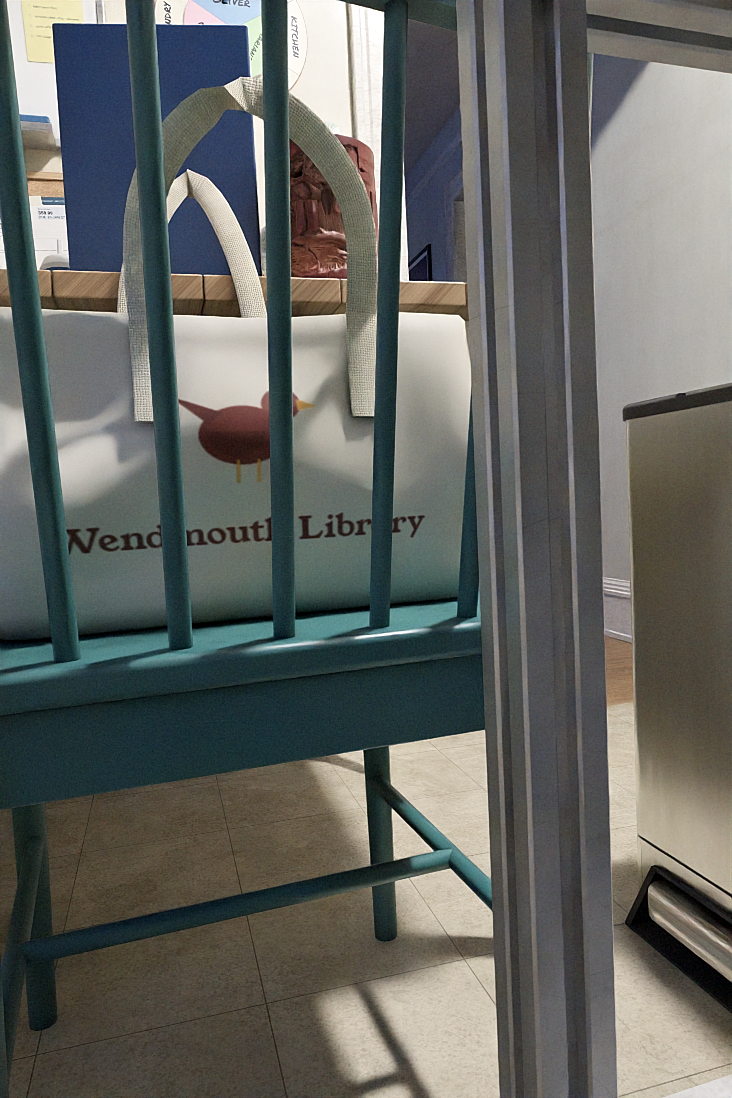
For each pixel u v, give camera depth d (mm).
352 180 532
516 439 296
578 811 314
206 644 452
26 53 1391
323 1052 739
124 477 491
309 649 447
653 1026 752
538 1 299
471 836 1189
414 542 568
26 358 381
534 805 306
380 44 1559
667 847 915
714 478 801
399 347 564
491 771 336
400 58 410
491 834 340
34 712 408
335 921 968
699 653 840
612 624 2708
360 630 475
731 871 815
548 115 302
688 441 835
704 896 858
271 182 403
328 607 554
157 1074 721
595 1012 319
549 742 306
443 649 476
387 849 910
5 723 404
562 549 313
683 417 840
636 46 336
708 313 2172
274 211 406
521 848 313
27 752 408
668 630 887
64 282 663
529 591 300
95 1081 716
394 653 465
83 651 449
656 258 2375
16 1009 514
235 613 530
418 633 471
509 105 288
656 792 928
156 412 410
